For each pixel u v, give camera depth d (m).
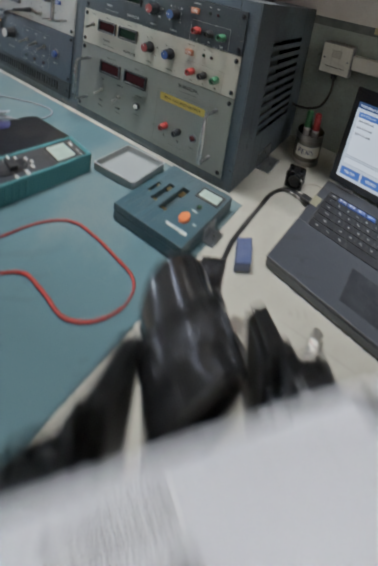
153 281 0.098
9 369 0.264
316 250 0.437
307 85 0.797
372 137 0.601
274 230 0.481
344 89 0.756
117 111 0.652
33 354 0.277
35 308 0.312
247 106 0.525
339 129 0.769
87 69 0.685
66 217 0.424
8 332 0.288
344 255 0.439
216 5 0.523
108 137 0.633
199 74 0.531
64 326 0.302
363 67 0.700
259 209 0.516
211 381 0.073
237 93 0.521
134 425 0.248
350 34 0.740
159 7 0.579
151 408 0.072
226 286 0.377
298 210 0.538
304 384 0.062
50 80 0.749
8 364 0.267
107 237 0.407
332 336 0.346
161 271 0.100
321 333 0.336
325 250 0.440
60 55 0.724
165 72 0.585
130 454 0.233
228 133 0.534
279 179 0.615
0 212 0.411
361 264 0.429
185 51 0.553
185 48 0.559
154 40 0.591
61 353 0.281
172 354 0.078
